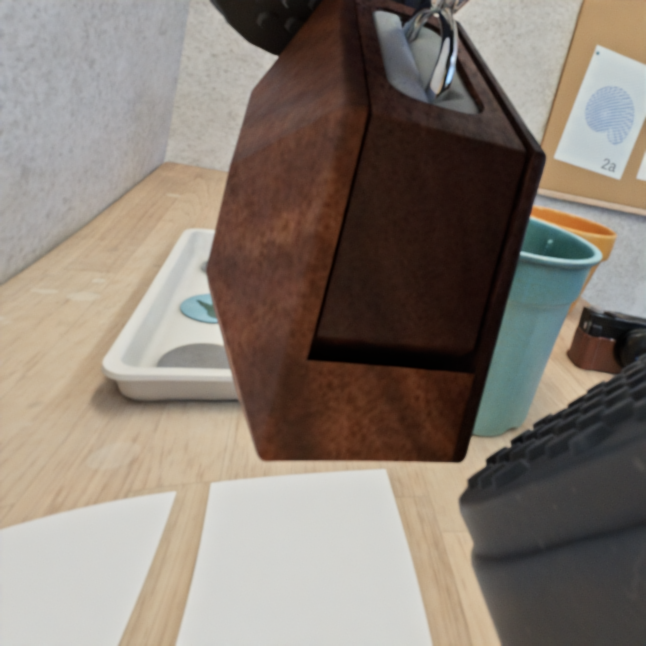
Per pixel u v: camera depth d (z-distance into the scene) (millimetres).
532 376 410
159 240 641
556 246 486
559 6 1234
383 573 280
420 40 68
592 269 705
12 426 334
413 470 354
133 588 259
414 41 67
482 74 62
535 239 503
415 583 280
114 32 618
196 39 1034
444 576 289
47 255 544
